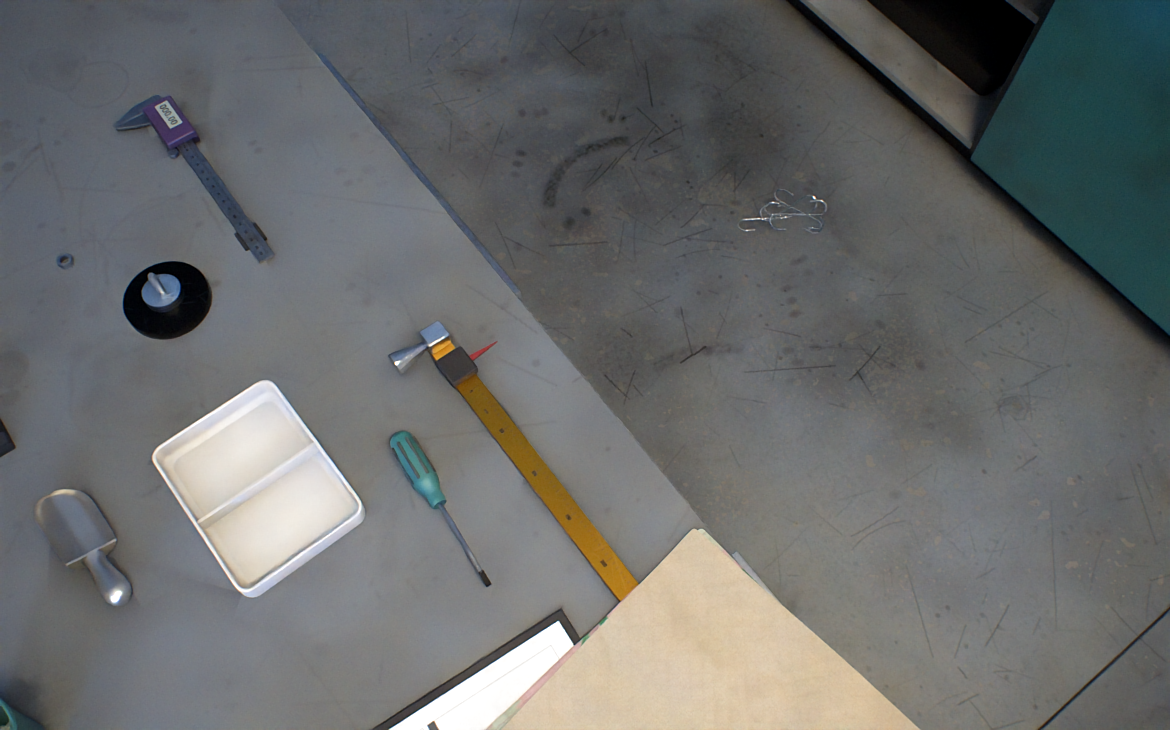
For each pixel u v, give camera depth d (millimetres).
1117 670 1676
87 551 870
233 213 1021
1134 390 1904
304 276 996
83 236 1015
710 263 2023
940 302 1987
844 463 1835
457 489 899
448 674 828
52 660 831
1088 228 1874
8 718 795
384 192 1042
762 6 2334
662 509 892
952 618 1712
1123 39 1604
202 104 1091
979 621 1710
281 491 894
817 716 814
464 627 845
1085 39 1661
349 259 1005
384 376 948
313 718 812
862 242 2048
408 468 886
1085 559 1759
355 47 2271
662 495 898
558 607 853
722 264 2022
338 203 1035
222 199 1028
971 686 1663
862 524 1784
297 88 1102
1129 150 1708
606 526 885
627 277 2007
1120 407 1888
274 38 1134
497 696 816
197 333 967
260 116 1085
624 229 2058
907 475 1826
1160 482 1823
